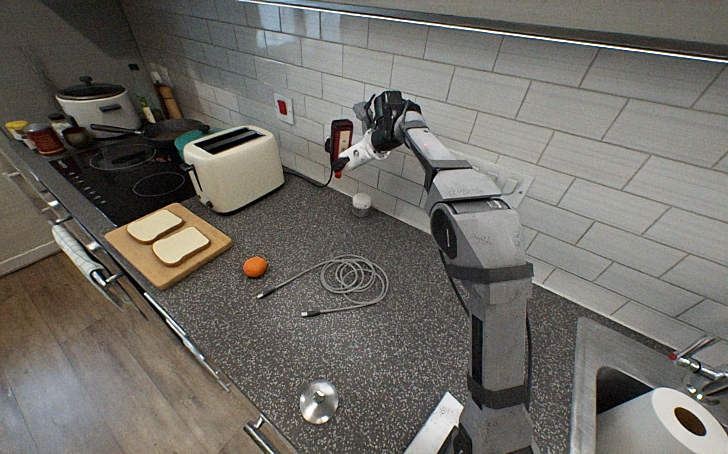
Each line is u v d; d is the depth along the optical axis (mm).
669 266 523
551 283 684
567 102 486
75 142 1048
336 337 563
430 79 601
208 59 1025
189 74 1154
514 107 537
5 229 1586
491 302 270
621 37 248
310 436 436
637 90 429
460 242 289
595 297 638
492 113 565
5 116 1056
